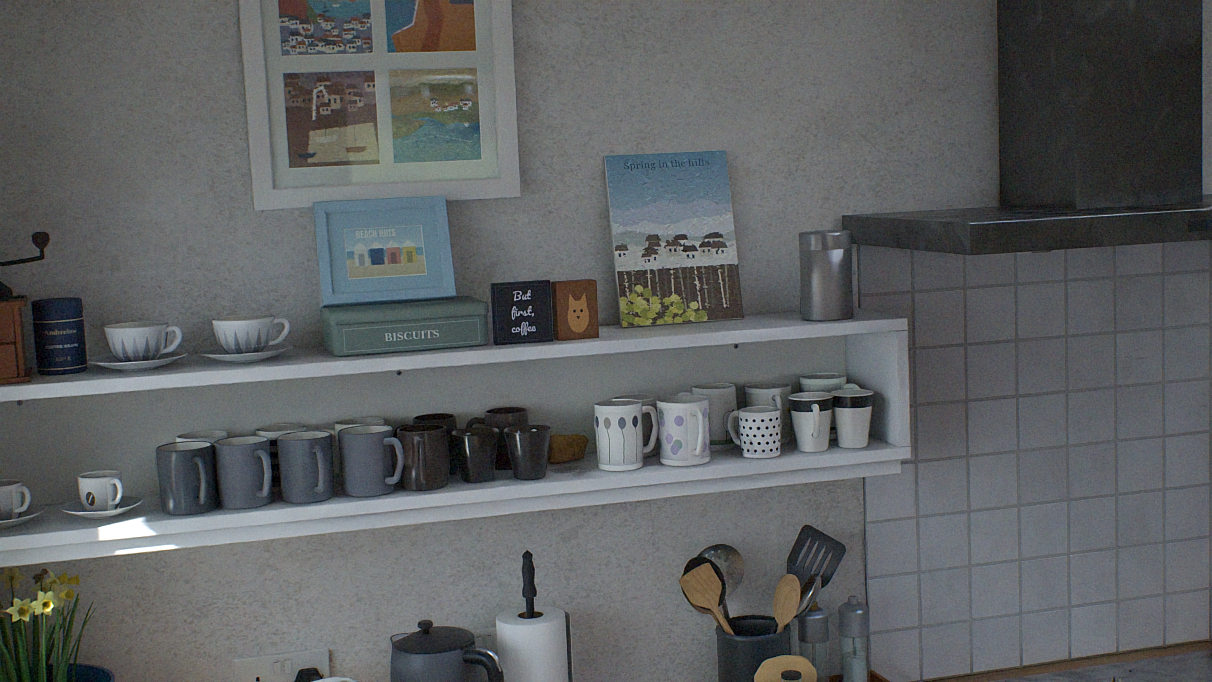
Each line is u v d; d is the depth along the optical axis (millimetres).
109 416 2392
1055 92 2559
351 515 2305
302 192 2420
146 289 2397
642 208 2563
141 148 2374
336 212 2421
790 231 2666
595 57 2546
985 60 2730
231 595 2478
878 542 2761
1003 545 2828
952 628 2818
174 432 2420
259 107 2387
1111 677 2779
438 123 2471
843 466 2519
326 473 2314
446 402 2529
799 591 2624
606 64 2552
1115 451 2871
